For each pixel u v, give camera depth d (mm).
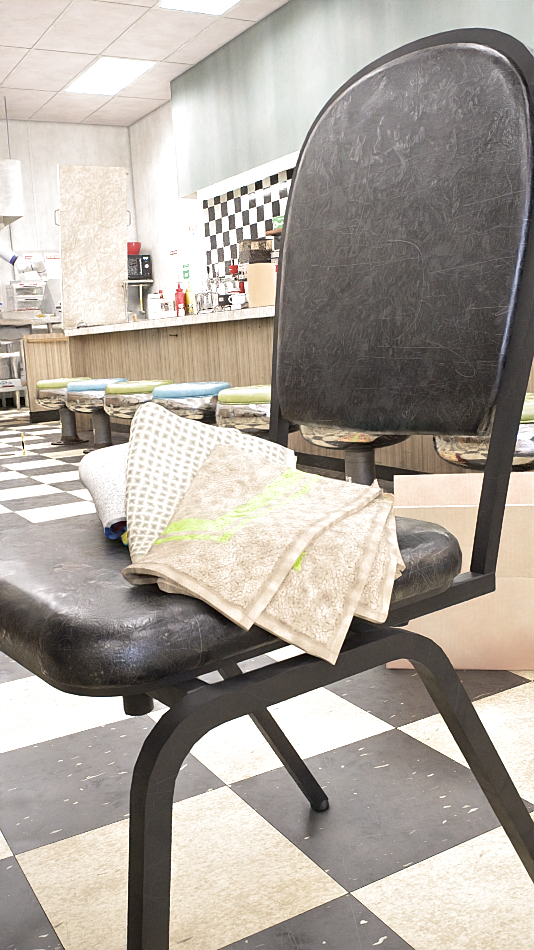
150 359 5502
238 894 1006
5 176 8895
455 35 838
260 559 600
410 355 838
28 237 10061
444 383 803
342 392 913
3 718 1532
